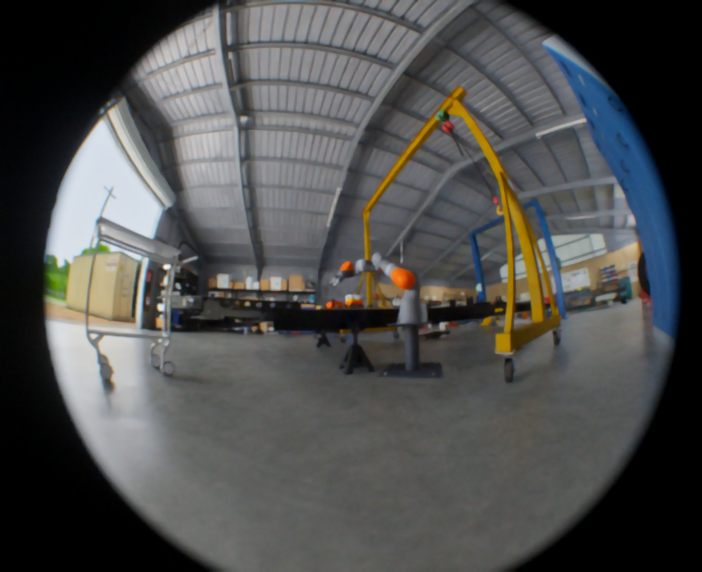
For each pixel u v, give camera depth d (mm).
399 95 2367
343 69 1766
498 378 913
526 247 1151
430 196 5603
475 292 12636
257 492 221
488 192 5509
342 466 379
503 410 540
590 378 400
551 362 856
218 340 3257
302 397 914
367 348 2995
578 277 5526
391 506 222
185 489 119
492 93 1647
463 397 777
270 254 7571
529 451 255
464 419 567
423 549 88
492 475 237
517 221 1209
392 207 6147
